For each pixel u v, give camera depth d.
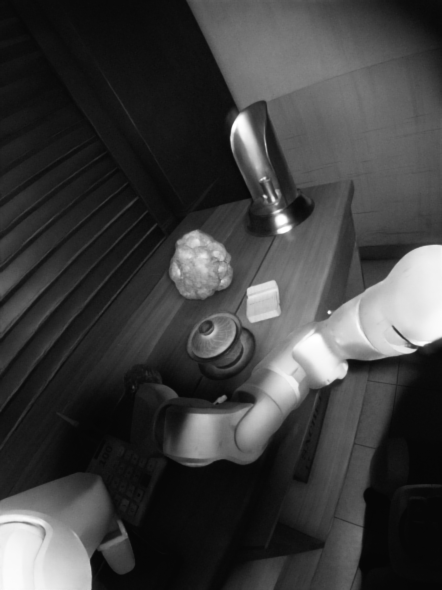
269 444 0.324
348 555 0.747
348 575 0.701
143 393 0.299
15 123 0.639
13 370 0.673
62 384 0.623
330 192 0.688
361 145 1.209
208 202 1.173
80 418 0.506
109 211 0.917
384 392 1.104
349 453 0.913
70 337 0.813
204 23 1.051
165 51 0.928
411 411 0.995
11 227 0.658
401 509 0.307
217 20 1.023
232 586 0.476
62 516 0.103
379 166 1.244
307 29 0.928
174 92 0.983
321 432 1.017
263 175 0.715
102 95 0.801
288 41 0.994
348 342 0.244
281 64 1.082
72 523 0.104
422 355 1.128
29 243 0.701
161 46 0.910
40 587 0.053
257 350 0.437
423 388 1.031
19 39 0.595
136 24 0.807
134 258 1.006
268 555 0.386
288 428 0.410
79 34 0.652
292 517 0.840
